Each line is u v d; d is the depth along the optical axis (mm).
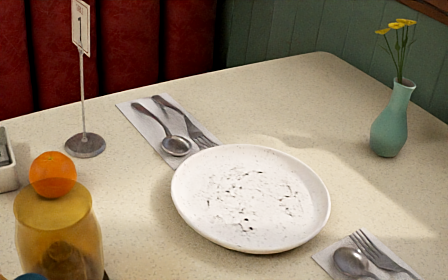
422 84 948
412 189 686
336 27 1113
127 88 1329
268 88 906
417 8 894
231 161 687
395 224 617
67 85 1213
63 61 1178
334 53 1143
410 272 521
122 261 523
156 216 590
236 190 635
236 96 866
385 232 603
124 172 655
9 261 498
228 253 551
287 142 758
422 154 771
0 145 650
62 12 1118
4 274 481
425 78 937
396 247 580
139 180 644
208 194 623
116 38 1254
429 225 620
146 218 585
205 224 576
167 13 1335
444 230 613
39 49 1153
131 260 526
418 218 631
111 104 800
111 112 779
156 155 695
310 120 823
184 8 1326
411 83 704
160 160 686
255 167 681
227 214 595
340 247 556
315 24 1169
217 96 859
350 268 541
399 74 700
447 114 912
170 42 1377
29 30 1146
